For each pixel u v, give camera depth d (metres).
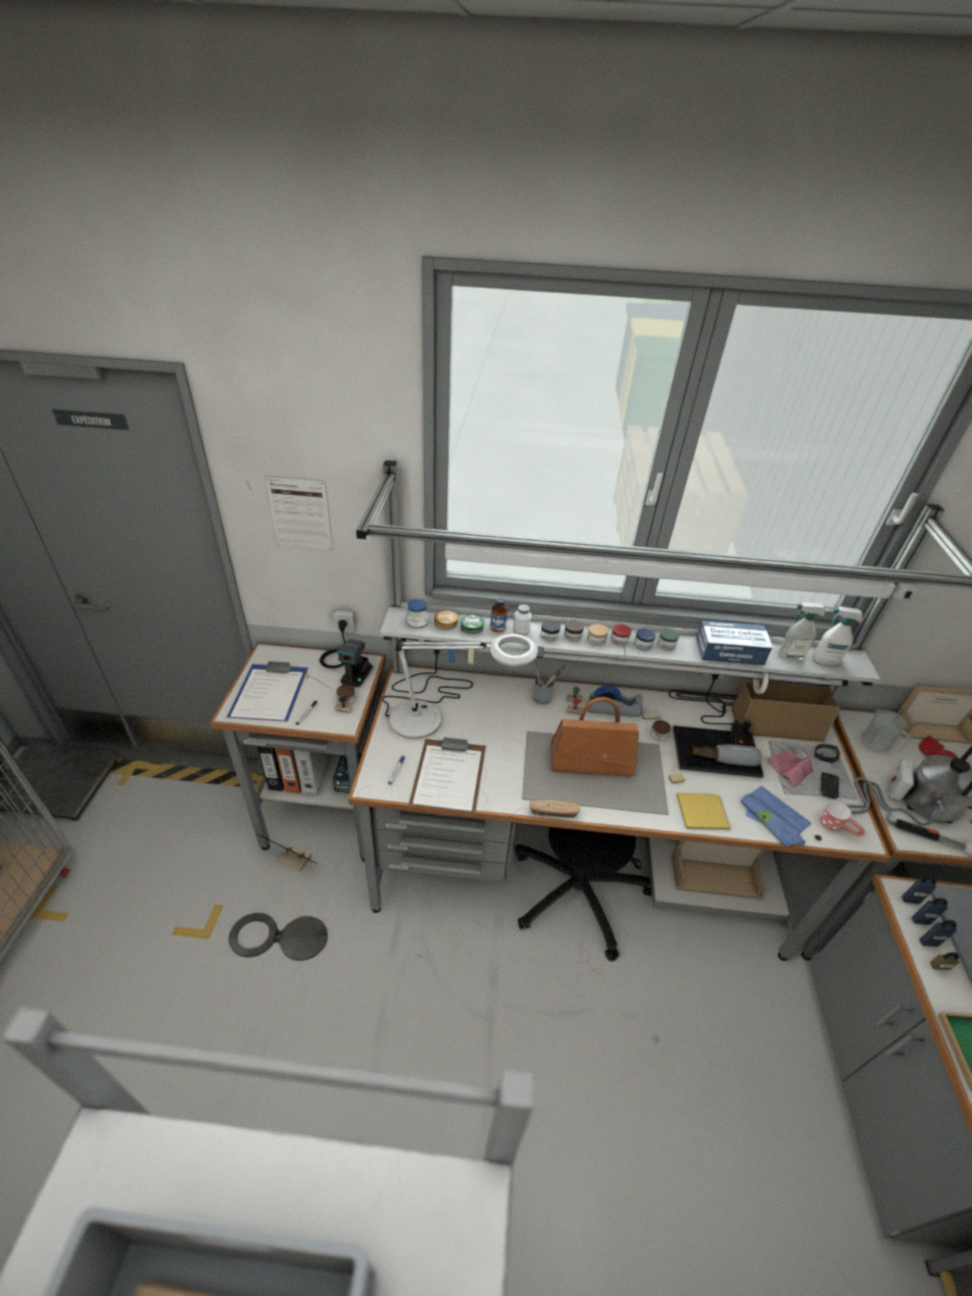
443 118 1.648
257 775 3.507
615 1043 2.572
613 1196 2.211
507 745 2.558
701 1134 2.354
